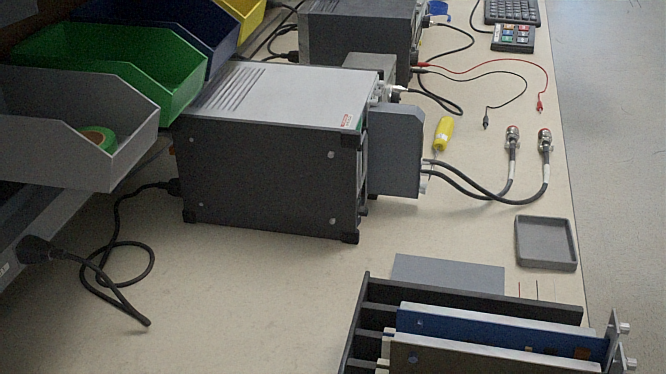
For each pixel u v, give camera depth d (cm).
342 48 130.3
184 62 80.6
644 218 244.1
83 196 87.7
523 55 146.2
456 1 177.7
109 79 68.2
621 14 425.3
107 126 71.7
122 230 95.9
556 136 116.1
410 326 61.6
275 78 95.8
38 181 64.3
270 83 94.4
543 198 100.4
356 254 90.3
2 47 84.6
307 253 90.7
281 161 86.8
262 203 91.5
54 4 93.9
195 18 90.7
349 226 90.2
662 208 249.0
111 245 91.2
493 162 109.3
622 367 52.4
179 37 78.9
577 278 85.3
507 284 84.6
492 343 60.4
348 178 85.9
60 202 82.8
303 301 82.8
